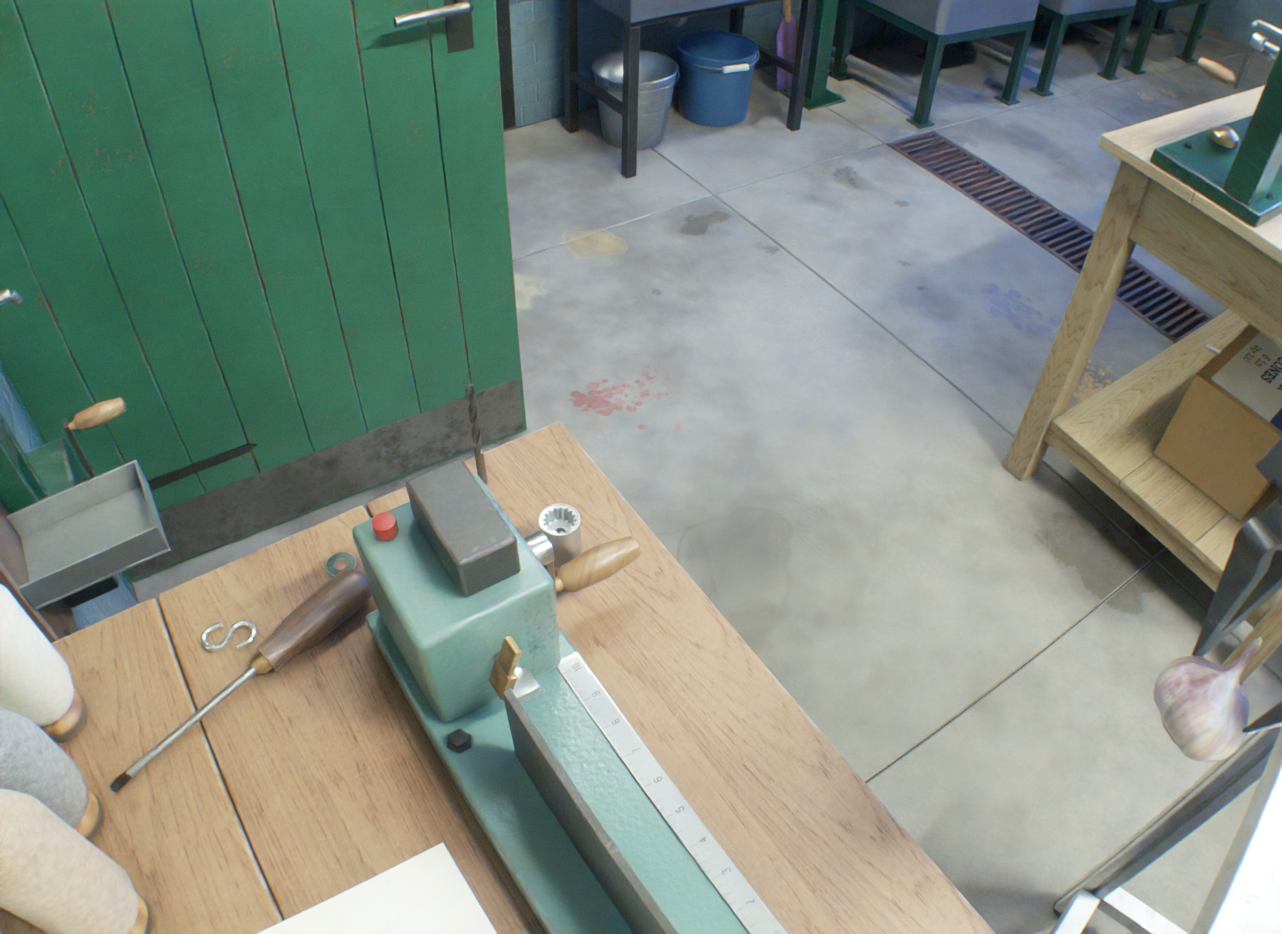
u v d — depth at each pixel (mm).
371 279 1618
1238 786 958
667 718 661
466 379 1898
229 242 1418
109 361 1429
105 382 1449
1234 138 1401
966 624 1783
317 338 1637
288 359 1632
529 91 3012
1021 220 2823
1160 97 3646
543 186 2819
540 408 2154
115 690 647
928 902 567
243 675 651
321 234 1504
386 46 1341
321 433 1787
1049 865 1439
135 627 687
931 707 1656
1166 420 1916
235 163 1336
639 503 1970
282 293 1537
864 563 1880
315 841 582
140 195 1280
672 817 576
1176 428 1768
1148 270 2679
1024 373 2304
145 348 1453
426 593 566
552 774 512
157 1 1107
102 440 1516
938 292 2521
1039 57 3811
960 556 1898
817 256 2610
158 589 1763
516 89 2979
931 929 554
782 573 1858
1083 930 1355
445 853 583
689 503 1975
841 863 587
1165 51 4079
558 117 3141
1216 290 1443
